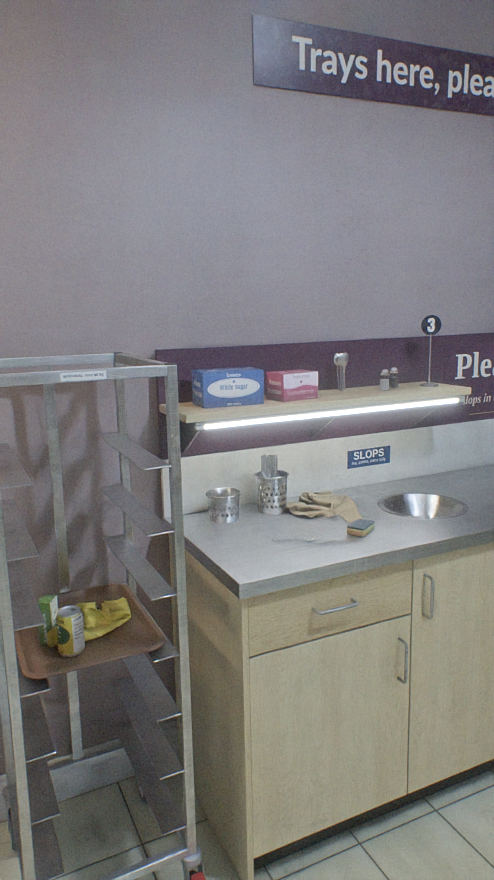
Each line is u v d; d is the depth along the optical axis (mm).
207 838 2056
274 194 2202
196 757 2177
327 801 1937
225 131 2092
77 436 2055
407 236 2463
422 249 2503
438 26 2364
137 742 2093
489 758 2222
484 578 2065
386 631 1925
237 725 1807
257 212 2187
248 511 2232
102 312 2022
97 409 2067
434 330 2370
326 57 2192
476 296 2659
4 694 1971
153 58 1961
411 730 2039
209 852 2005
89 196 1948
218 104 2068
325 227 2307
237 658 1756
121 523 2168
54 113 1870
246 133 2124
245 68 2086
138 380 2109
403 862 1958
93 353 2032
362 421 2468
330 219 2310
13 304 1909
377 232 2403
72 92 1881
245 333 2244
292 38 2130
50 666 1613
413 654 1988
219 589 1823
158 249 2064
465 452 2722
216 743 1981
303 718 1845
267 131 2153
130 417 2119
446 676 2066
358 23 2228
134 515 1719
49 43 1836
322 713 1872
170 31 1969
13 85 1815
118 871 1710
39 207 1894
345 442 2450
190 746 1718
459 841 2030
